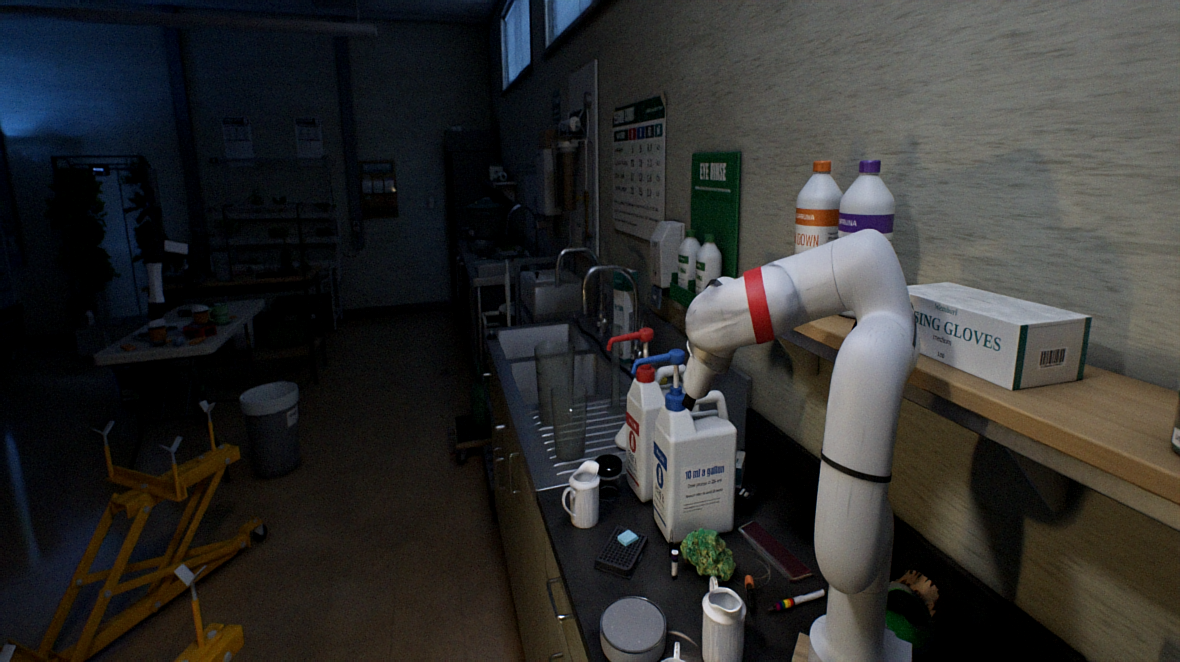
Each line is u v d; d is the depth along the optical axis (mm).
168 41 6111
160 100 6211
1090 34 729
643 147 2247
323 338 5467
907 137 1014
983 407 660
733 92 1580
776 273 751
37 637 2351
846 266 708
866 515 644
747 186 1539
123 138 6164
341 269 6946
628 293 2251
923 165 985
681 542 1201
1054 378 683
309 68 6606
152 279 3391
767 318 742
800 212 1079
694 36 1785
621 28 2430
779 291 737
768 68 1412
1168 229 663
